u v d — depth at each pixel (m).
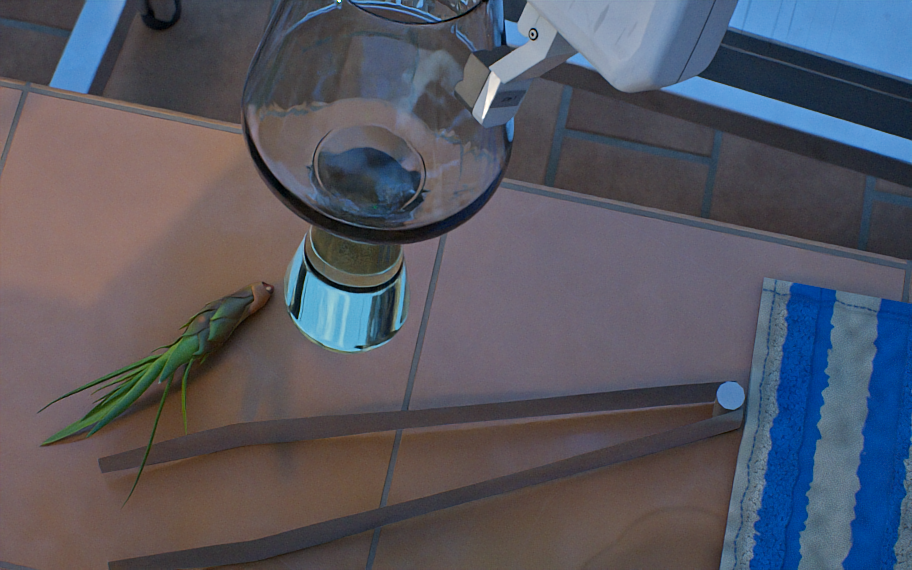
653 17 0.632
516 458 0.921
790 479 0.911
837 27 1.139
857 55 1.131
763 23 1.140
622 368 0.938
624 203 0.973
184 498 0.916
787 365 0.933
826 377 0.931
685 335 0.945
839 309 0.944
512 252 0.963
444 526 0.909
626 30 0.639
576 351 0.942
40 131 0.992
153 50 2.056
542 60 0.673
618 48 0.642
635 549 0.904
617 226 0.967
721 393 0.911
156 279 0.959
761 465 0.913
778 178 1.989
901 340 0.937
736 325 0.946
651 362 0.939
